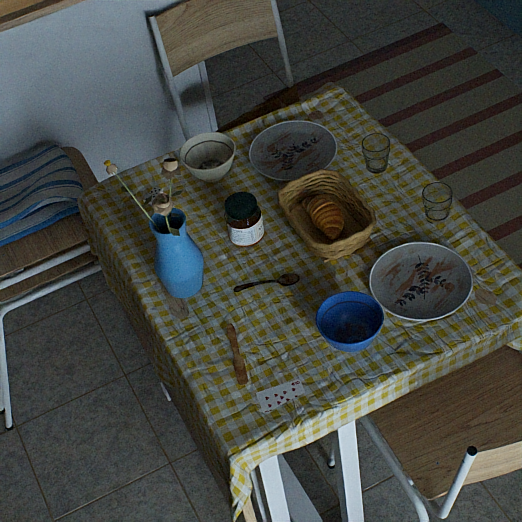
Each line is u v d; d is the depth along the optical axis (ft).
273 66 12.274
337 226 6.712
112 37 8.755
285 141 7.546
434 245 6.611
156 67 9.179
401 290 6.432
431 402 7.047
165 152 9.890
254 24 9.073
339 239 6.798
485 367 7.185
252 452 5.794
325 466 8.448
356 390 5.967
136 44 8.917
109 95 9.138
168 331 6.444
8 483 8.712
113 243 7.038
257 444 5.792
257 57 12.437
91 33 8.632
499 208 10.188
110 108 9.237
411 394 7.107
